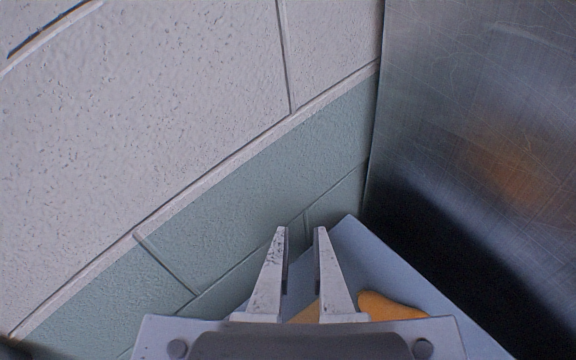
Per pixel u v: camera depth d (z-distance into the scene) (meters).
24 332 0.258
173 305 0.440
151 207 0.306
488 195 0.343
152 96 0.237
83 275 0.287
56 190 0.218
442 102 0.324
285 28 0.283
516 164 0.285
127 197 0.277
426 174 0.416
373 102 0.476
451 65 0.285
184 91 0.255
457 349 0.080
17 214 0.199
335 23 0.320
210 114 0.289
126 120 0.233
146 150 0.263
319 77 0.359
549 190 0.263
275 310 0.122
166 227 0.337
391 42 0.327
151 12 0.193
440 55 0.288
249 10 0.246
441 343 0.083
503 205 0.330
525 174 0.281
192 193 0.335
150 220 0.315
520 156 0.276
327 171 0.508
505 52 0.227
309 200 0.526
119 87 0.212
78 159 0.220
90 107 0.204
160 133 0.264
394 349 0.065
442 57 0.287
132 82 0.217
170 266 0.382
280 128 0.369
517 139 0.268
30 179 0.195
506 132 0.276
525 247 0.330
